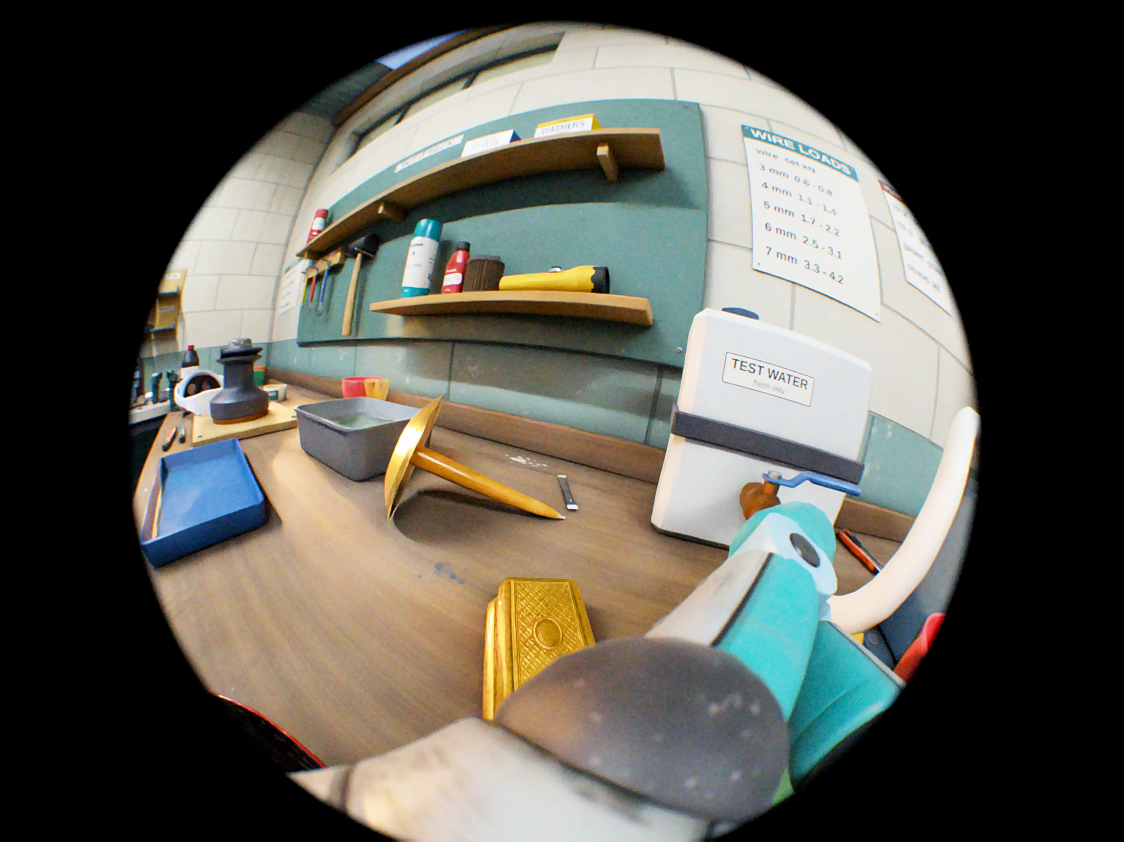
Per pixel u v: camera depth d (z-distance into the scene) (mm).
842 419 208
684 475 292
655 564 263
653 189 374
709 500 285
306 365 960
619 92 318
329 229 591
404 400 674
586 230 441
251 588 117
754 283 372
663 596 218
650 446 488
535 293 394
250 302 948
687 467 289
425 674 121
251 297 941
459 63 385
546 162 393
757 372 242
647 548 291
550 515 321
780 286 352
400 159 584
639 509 382
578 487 429
